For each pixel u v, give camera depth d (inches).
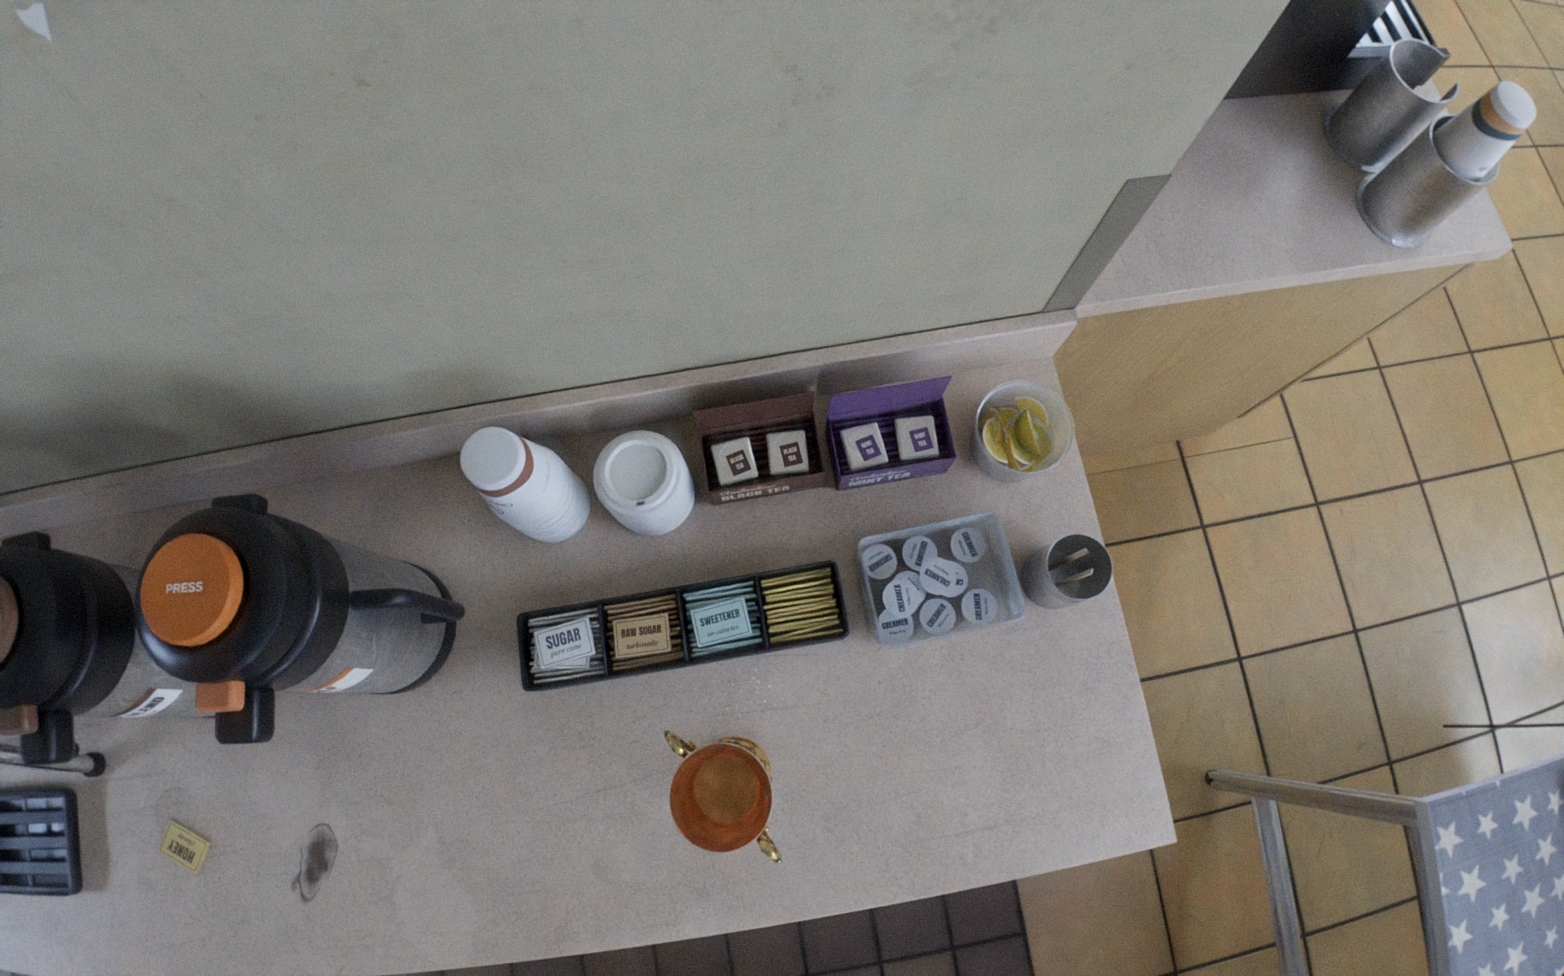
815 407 38.81
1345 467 73.74
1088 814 33.59
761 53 18.48
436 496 37.95
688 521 37.40
